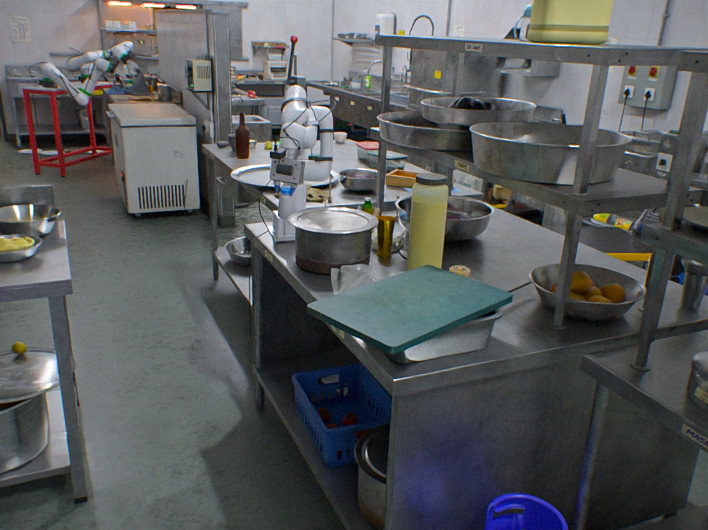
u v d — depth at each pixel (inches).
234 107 284.67
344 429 84.89
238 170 129.93
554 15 69.56
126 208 233.07
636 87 188.67
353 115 309.38
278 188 88.55
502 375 65.85
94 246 193.45
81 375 124.08
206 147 157.11
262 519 89.89
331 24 390.44
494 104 103.80
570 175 69.68
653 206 68.51
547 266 81.71
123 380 122.84
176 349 135.00
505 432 68.89
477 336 64.80
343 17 376.49
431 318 61.40
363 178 123.50
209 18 196.61
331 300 64.55
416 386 61.04
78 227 210.12
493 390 66.05
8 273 81.86
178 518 89.60
